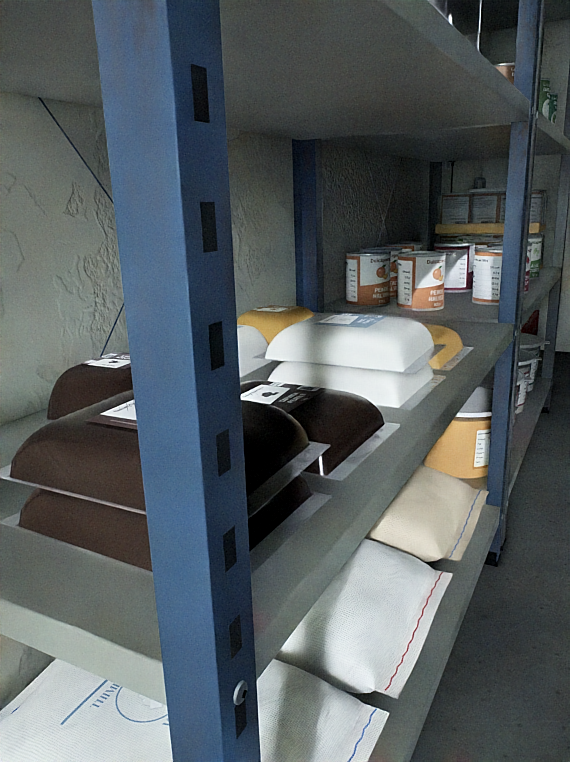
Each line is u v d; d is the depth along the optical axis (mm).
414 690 788
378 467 544
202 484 267
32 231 711
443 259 1292
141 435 277
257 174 1133
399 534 1008
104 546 417
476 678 963
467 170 2637
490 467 1238
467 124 1069
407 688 792
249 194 1116
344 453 561
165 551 290
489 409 1339
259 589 377
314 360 737
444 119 992
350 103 800
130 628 346
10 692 752
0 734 623
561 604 1131
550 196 2809
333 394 623
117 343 854
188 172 236
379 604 804
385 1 404
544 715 891
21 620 370
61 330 764
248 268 1140
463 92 745
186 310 247
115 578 393
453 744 848
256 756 343
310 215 1278
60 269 753
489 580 1209
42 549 430
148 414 272
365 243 1657
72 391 674
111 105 237
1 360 692
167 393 263
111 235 823
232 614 302
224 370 273
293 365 766
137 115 233
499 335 1048
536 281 1695
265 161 1154
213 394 267
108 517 415
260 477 420
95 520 420
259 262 1173
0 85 615
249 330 884
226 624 298
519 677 963
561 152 1850
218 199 255
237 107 802
